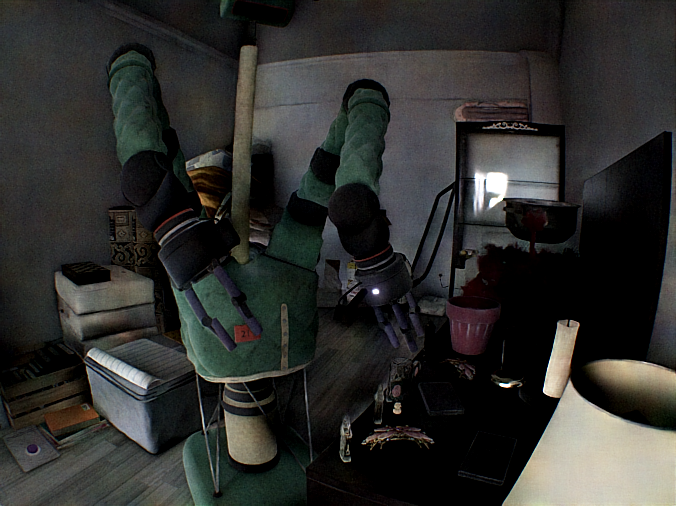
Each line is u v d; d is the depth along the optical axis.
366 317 3.420
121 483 1.090
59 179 2.101
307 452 1.185
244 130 0.993
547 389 0.578
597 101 1.288
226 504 0.894
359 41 3.281
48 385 1.362
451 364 0.855
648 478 0.176
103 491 1.024
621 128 0.928
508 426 0.576
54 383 1.392
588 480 0.206
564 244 1.501
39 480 0.974
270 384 1.097
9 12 1.441
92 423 1.345
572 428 0.236
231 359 0.881
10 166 1.718
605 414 0.210
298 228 1.040
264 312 0.905
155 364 1.500
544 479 0.246
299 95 3.962
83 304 1.686
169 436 1.353
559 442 0.246
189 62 3.201
